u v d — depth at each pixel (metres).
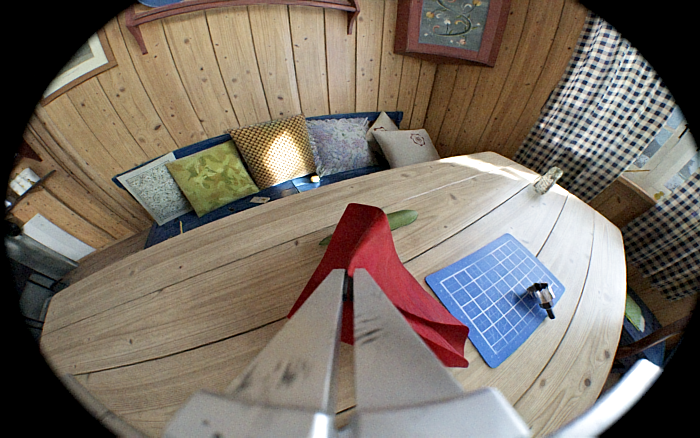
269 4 0.233
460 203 0.353
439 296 0.204
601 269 0.205
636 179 0.292
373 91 0.850
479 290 0.206
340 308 0.055
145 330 0.135
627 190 0.331
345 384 0.129
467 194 0.381
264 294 0.205
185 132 0.556
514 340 0.148
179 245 0.255
